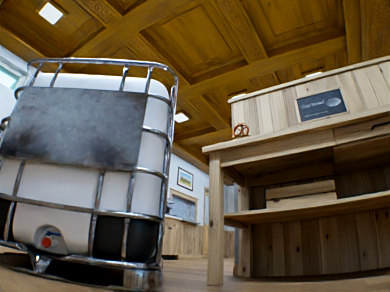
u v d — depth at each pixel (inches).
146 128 44.42
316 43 110.33
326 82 74.47
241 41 114.75
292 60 123.34
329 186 45.92
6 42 104.20
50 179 38.90
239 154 55.55
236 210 74.82
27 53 113.67
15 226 34.36
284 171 69.03
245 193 71.93
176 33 120.80
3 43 104.51
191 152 246.79
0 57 106.78
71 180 39.44
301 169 66.32
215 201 53.30
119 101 46.28
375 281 30.93
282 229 64.47
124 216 37.00
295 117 76.34
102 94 46.51
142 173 42.12
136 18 103.45
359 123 42.43
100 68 146.06
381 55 100.83
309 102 75.06
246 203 70.40
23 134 40.40
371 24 85.83
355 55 108.33
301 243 59.84
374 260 47.12
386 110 38.42
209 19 111.21
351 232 53.51
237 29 107.98
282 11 103.41
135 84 50.40
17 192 36.79
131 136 43.18
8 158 39.22
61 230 35.52
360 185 56.86
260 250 65.30
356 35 96.57
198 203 259.37
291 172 67.69
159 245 41.05
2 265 30.23
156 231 41.11
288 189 50.48
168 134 51.24
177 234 173.75
